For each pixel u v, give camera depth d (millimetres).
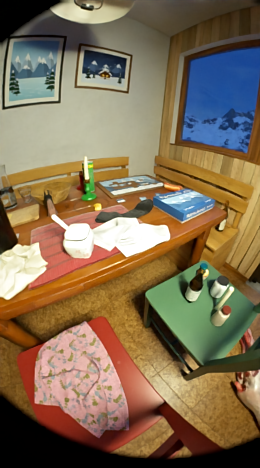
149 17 628
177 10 521
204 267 485
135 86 1131
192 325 493
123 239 467
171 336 788
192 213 624
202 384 512
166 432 271
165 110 1424
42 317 712
